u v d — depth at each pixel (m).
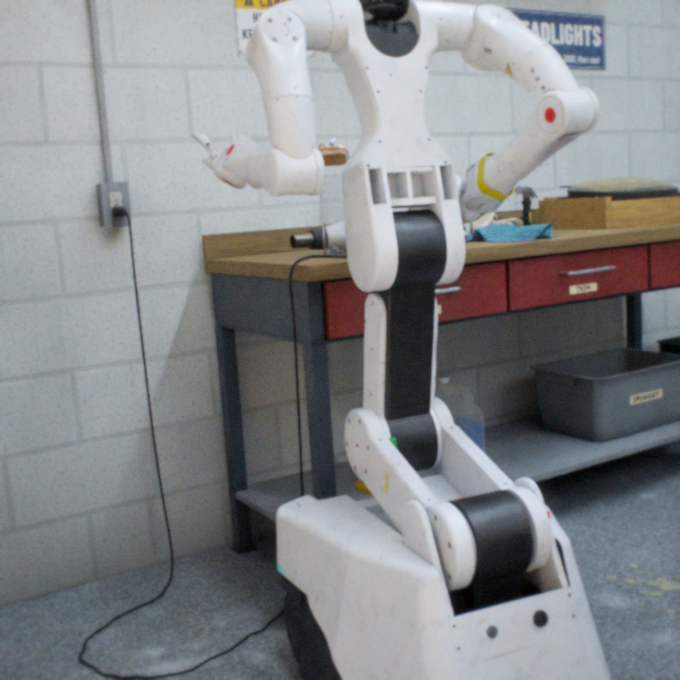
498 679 1.523
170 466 2.588
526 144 1.763
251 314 2.352
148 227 2.483
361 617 1.621
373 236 1.690
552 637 1.574
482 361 3.173
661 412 3.009
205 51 2.519
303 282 2.082
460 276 2.287
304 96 1.600
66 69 2.324
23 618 2.295
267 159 1.632
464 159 3.042
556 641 1.575
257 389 2.712
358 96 1.765
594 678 1.587
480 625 1.531
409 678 1.530
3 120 2.255
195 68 2.508
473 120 3.046
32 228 2.319
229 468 2.624
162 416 2.559
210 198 2.571
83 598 2.395
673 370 3.005
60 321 2.381
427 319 1.815
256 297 2.312
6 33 2.238
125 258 2.457
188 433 2.607
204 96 2.531
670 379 3.005
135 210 2.458
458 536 1.529
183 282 2.553
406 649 1.540
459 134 3.020
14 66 2.256
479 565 1.542
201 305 2.589
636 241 2.601
